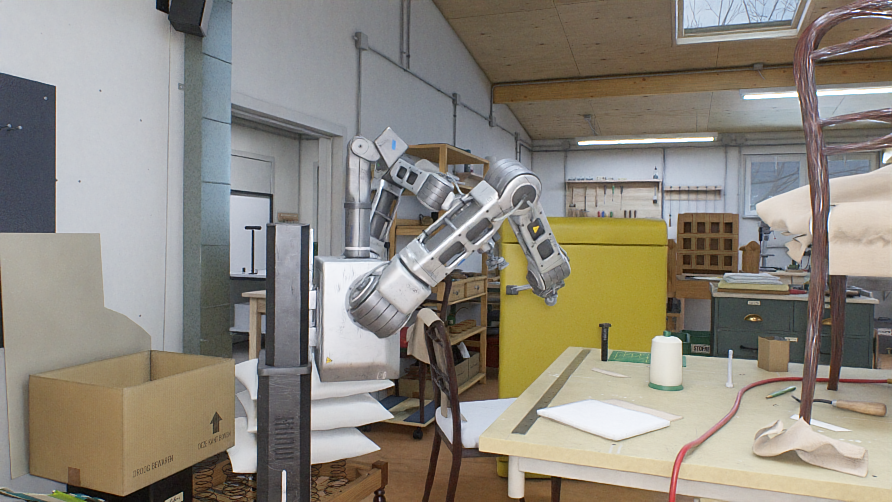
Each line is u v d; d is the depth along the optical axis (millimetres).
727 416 1387
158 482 1872
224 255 2579
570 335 3090
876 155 6945
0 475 1820
